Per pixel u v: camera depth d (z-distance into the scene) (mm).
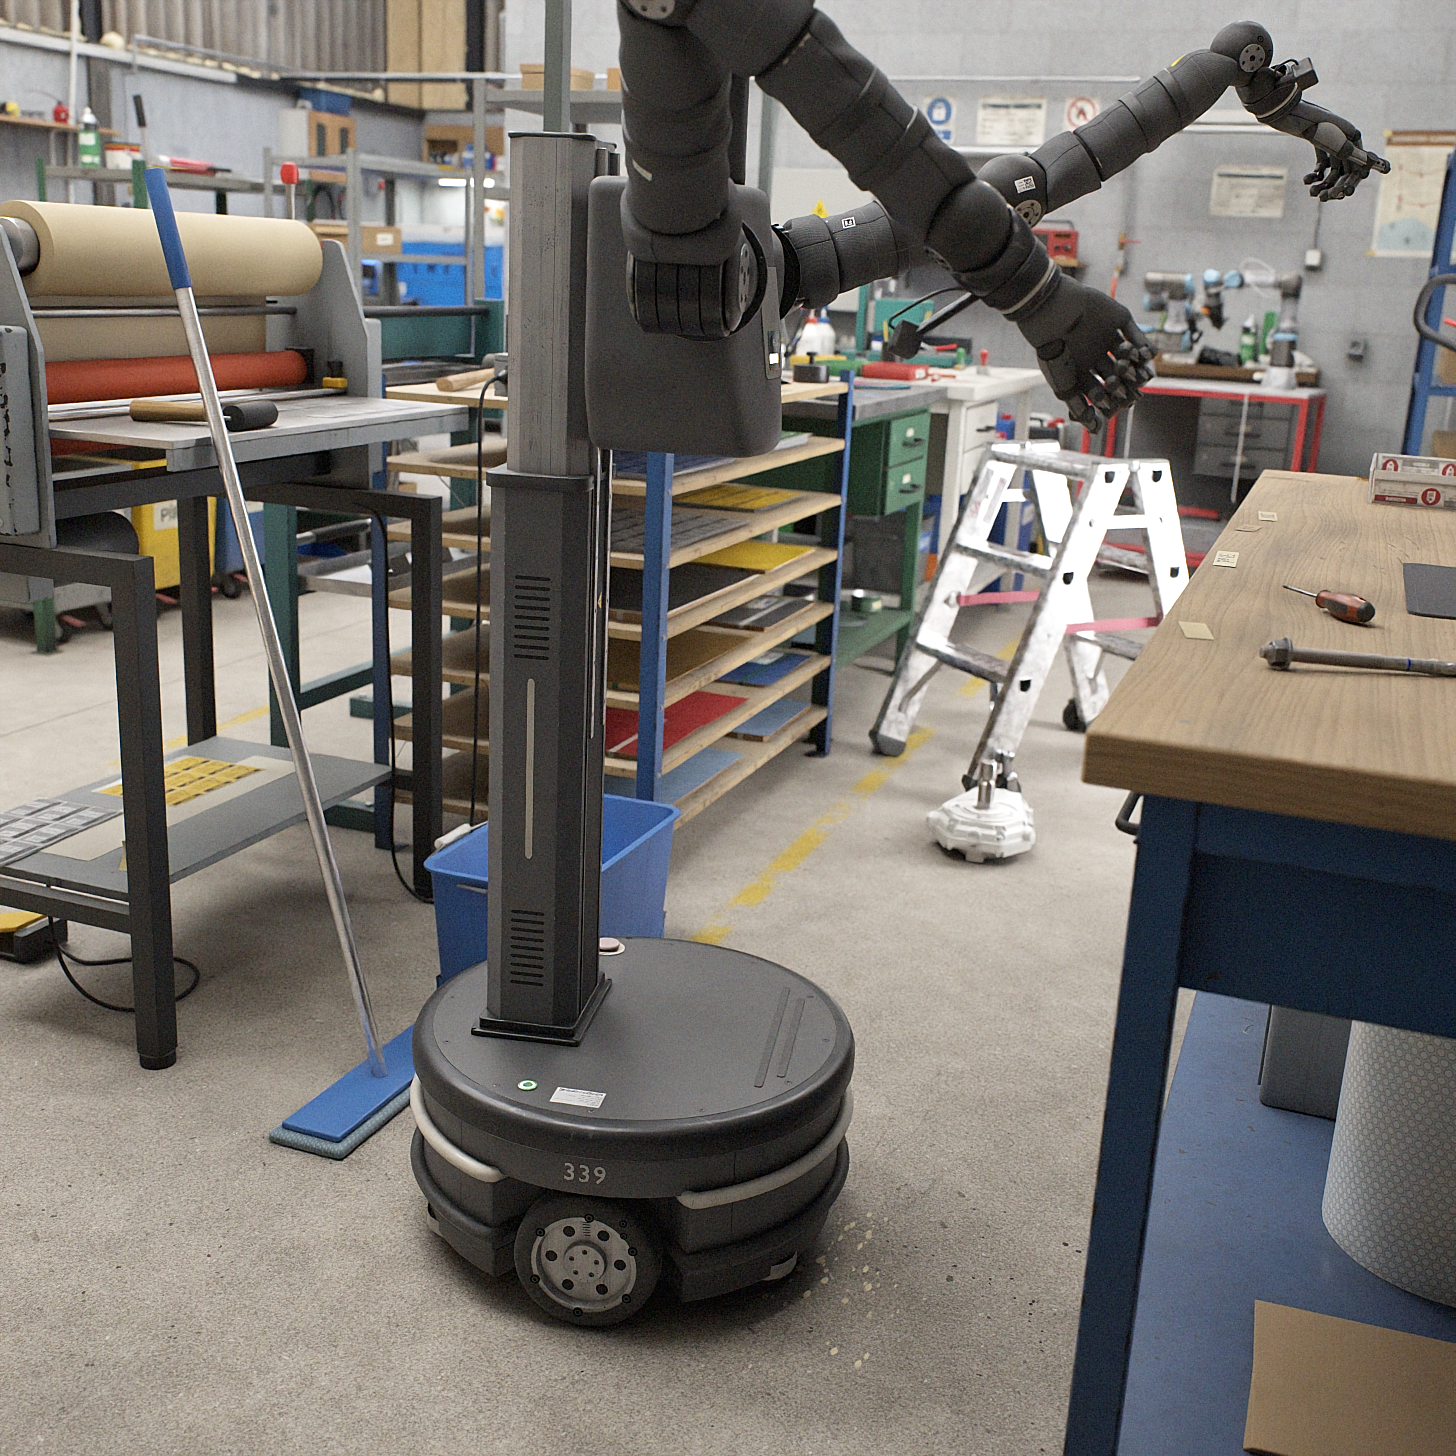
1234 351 7129
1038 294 1333
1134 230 7163
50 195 9343
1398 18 6605
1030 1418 1702
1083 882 3237
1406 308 6842
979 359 7542
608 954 2146
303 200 11514
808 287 1919
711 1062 1871
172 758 2943
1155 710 1178
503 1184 1807
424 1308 1833
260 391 2843
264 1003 2554
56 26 9261
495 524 1771
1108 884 3232
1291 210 6915
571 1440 1639
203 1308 1815
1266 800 1085
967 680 4824
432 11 12508
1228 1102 1968
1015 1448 1657
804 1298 1883
